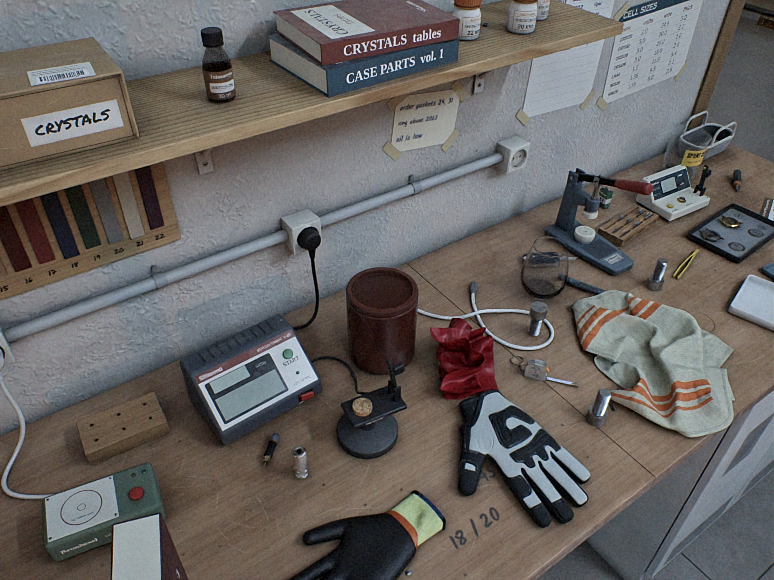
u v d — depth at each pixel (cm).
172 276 99.4
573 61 131.1
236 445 97.7
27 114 62.2
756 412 122.0
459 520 88.7
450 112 118.5
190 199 96.6
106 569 82.6
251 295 114.4
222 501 90.4
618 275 131.2
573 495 90.4
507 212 146.7
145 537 59.2
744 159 170.2
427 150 120.5
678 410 101.5
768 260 136.0
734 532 181.7
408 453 97.1
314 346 114.2
